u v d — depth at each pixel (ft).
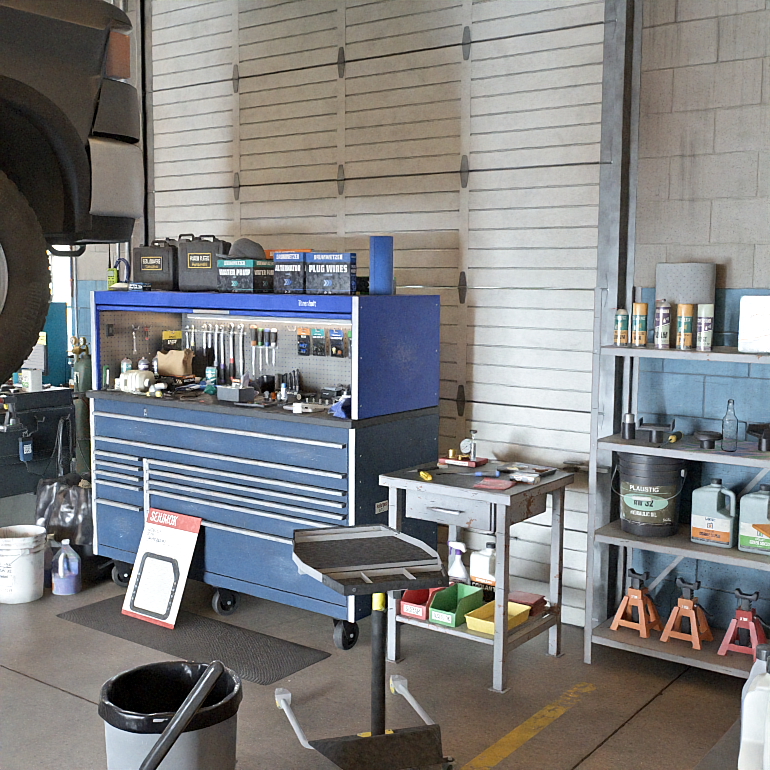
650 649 14.834
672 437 14.958
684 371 15.714
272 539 16.133
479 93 17.257
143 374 18.308
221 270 16.973
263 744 12.713
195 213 21.605
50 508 19.610
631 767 12.181
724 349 14.606
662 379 15.937
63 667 15.157
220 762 9.330
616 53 15.650
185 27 21.326
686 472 15.076
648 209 15.845
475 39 17.217
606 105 15.915
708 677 14.945
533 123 16.699
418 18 17.863
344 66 18.915
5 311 10.226
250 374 19.251
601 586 16.546
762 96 14.702
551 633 15.736
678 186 15.531
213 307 16.715
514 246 17.098
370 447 15.410
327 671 15.073
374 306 15.243
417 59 17.945
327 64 19.181
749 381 15.135
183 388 18.159
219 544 17.015
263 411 16.034
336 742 11.768
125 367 18.887
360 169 18.895
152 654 15.700
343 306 15.072
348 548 13.028
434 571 12.041
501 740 12.866
